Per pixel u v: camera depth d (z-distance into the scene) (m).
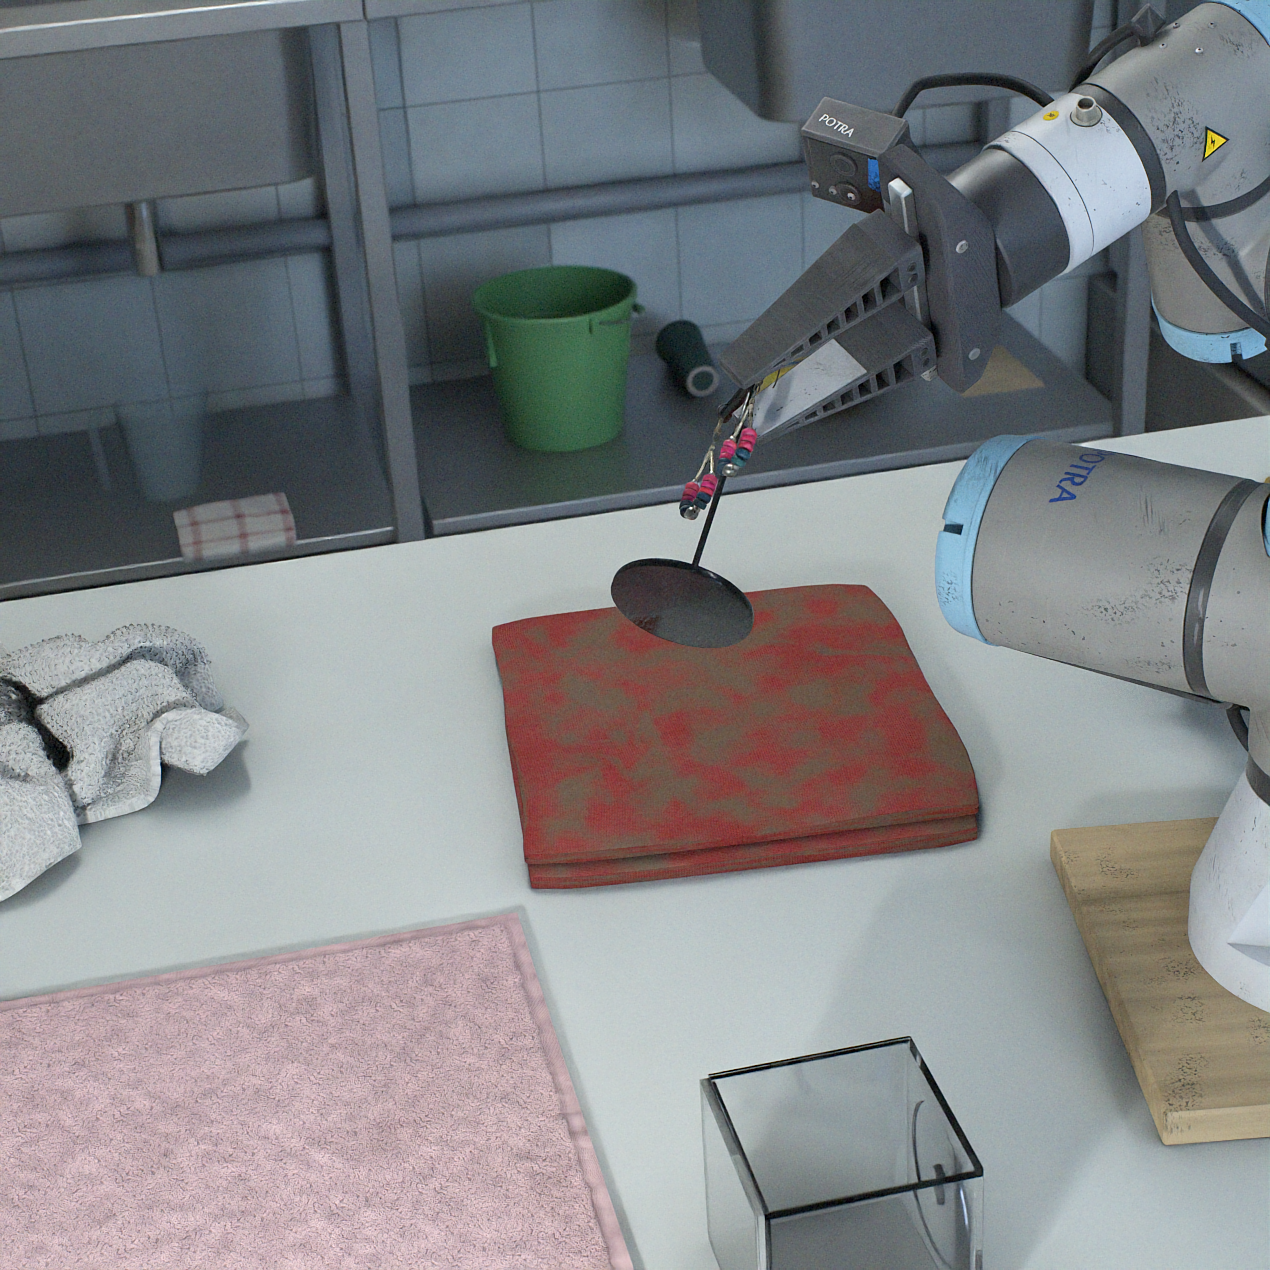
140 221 3.054
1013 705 1.197
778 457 3.180
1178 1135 0.885
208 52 2.767
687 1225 0.865
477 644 1.293
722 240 3.573
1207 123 0.947
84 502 3.181
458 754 1.186
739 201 3.551
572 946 1.029
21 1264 0.862
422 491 3.147
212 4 2.656
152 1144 0.919
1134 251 3.079
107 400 3.467
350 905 1.069
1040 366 3.423
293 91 2.819
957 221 0.903
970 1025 0.962
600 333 3.154
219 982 1.013
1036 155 0.936
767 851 1.075
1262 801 0.925
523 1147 0.904
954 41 2.973
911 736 1.150
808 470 3.147
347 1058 0.960
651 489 3.109
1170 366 3.480
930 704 1.178
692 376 3.375
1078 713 1.186
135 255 3.080
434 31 3.332
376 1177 0.893
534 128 3.428
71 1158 0.914
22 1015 1.000
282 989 1.006
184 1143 0.918
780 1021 0.972
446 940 1.032
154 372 3.464
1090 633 0.930
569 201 3.437
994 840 1.086
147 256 3.076
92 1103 0.944
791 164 3.509
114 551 3.032
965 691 1.213
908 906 1.042
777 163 3.537
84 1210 0.886
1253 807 0.931
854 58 2.954
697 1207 0.874
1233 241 0.996
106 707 1.150
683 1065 0.950
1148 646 0.916
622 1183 0.888
